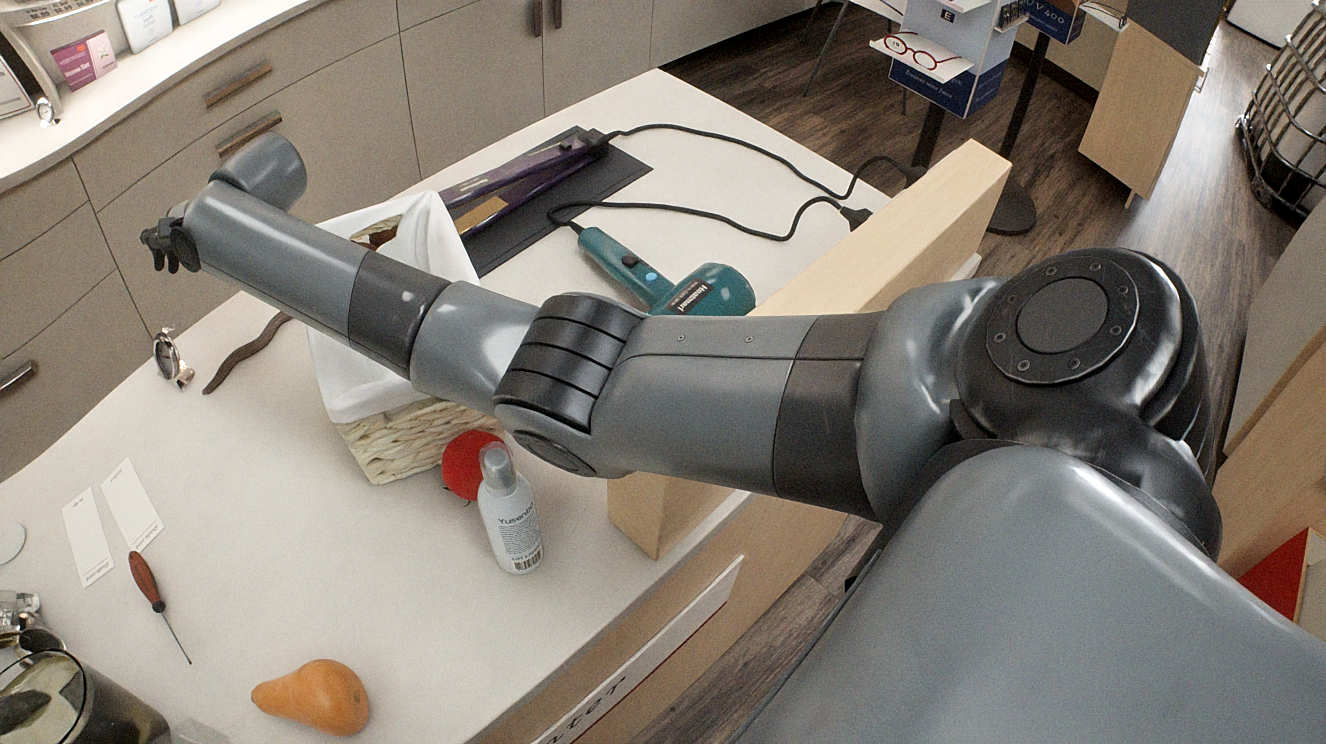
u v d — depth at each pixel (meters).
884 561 0.147
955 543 0.135
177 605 0.555
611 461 0.399
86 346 1.482
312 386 0.733
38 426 1.418
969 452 0.195
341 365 0.621
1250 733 0.096
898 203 0.742
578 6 2.244
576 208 0.924
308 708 0.471
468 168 0.971
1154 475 0.162
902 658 0.117
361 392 0.560
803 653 0.150
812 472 0.295
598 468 0.417
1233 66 4.647
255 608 0.573
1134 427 0.172
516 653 0.582
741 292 0.748
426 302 0.453
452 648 0.579
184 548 0.595
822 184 0.996
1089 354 0.196
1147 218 2.639
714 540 0.726
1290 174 2.767
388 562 0.622
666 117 1.072
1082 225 2.527
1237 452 1.595
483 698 0.554
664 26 2.612
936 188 0.767
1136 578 0.121
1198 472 0.163
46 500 0.587
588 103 1.085
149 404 0.694
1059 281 0.224
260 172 0.510
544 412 0.399
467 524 0.654
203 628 0.547
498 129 2.343
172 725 0.471
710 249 0.897
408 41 1.855
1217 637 0.110
